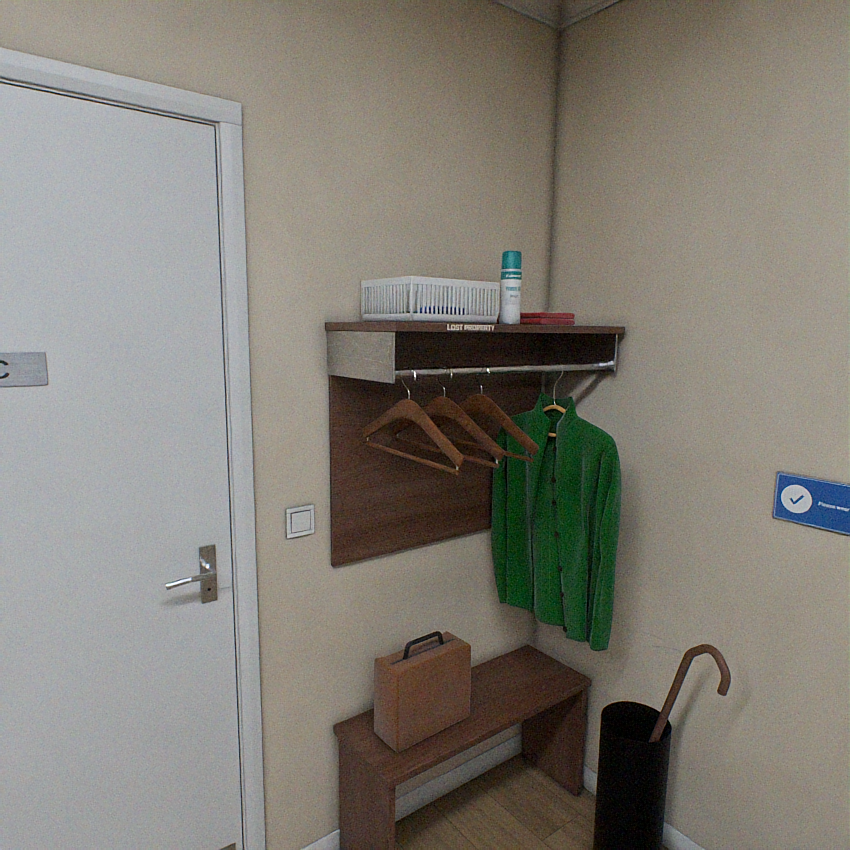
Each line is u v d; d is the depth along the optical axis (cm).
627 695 207.0
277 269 158.6
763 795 173.0
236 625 165.1
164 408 147.0
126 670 149.8
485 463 150.4
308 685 181.0
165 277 143.2
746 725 175.1
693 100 171.8
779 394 160.5
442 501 200.5
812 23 147.4
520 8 193.6
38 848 143.3
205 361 151.2
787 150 154.1
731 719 178.6
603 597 177.1
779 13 152.8
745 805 177.4
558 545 187.5
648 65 181.6
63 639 140.6
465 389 200.0
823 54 146.1
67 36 125.7
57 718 142.0
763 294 161.5
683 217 177.1
